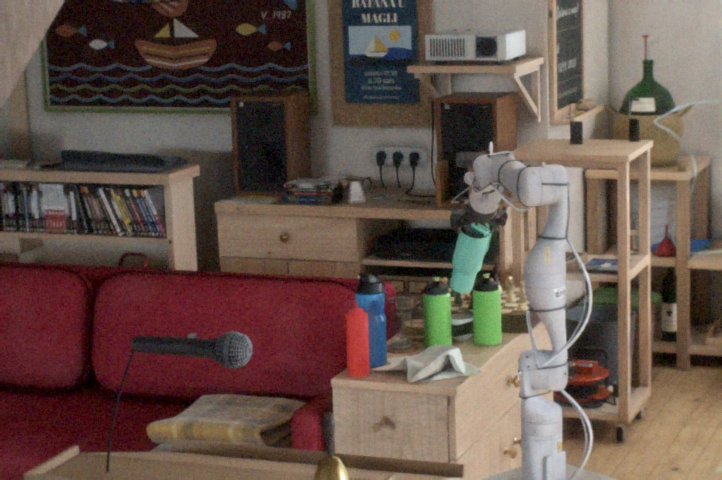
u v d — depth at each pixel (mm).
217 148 6962
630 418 6016
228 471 2562
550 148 6033
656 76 7237
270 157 6568
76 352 5297
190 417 4629
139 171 6262
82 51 7083
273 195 6558
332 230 6344
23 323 5307
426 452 4332
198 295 5121
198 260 7087
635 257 6142
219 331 5080
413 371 4349
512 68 6084
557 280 3877
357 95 6685
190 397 5168
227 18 6821
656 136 6922
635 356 6695
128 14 6976
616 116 7058
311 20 6685
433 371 4345
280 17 6739
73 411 5179
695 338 7090
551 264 3868
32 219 6491
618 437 6039
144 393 5219
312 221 6366
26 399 5326
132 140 7096
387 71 6623
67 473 2578
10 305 5327
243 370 5048
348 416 4392
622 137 6983
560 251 3875
